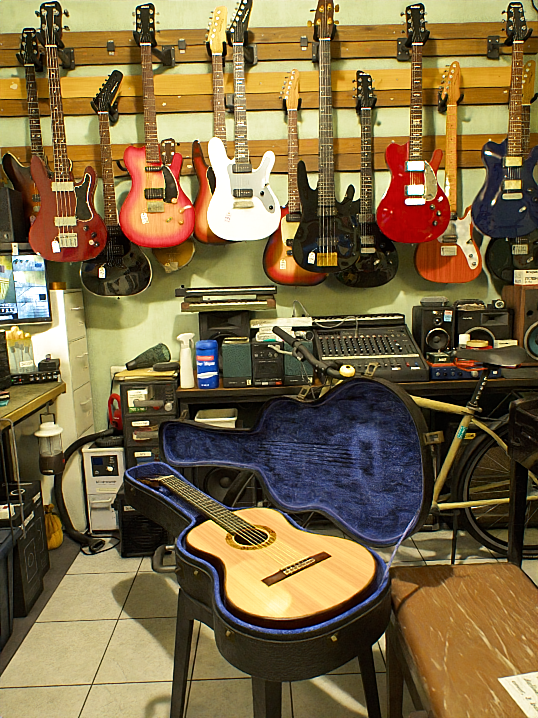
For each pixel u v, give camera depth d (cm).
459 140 256.9
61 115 214.4
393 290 270.4
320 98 221.9
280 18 248.1
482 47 250.1
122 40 246.5
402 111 256.1
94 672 165.3
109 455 245.9
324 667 99.7
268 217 232.5
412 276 269.4
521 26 222.9
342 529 134.4
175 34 246.5
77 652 174.4
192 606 126.7
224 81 250.3
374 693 132.5
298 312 271.3
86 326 270.3
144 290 250.3
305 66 251.8
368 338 248.0
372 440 131.5
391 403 127.2
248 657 99.8
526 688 92.2
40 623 189.5
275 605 103.8
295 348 198.8
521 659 99.0
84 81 249.1
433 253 252.7
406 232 234.9
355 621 102.7
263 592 108.2
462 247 252.3
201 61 249.1
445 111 256.4
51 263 264.7
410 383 226.3
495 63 253.3
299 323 243.8
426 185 231.5
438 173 261.2
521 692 91.4
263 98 251.9
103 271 246.7
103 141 236.7
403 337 250.0
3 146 255.0
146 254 264.9
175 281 267.4
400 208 232.8
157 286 267.6
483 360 191.5
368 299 270.9
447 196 248.1
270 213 232.3
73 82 249.0
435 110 256.3
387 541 126.4
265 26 248.5
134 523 230.1
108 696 155.7
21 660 171.5
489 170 232.0
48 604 200.4
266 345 224.2
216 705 151.4
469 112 256.7
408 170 229.3
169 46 246.9
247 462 163.1
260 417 155.4
